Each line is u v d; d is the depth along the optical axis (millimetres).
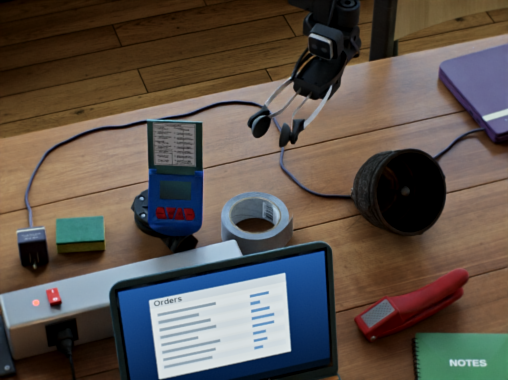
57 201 2227
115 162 2299
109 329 1993
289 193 2248
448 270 2121
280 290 1855
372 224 2155
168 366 1856
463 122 2390
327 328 1903
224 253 2035
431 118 2400
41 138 2343
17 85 3636
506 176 2286
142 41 3787
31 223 2165
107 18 3867
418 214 2174
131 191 2246
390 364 1979
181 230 2069
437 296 2023
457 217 2211
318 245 1844
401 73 2492
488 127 2354
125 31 3821
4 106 3569
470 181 2276
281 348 1896
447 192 2255
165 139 2003
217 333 1856
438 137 2359
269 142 2342
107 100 3591
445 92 2452
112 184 2258
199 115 2394
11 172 2277
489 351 1983
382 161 2092
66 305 1952
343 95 2441
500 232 2186
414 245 2162
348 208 2223
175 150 2014
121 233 2173
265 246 2118
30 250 2092
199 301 1827
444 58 2528
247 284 1837
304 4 2223
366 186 2105
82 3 3922
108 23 3849
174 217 2060
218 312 1842
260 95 2437
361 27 3851
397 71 2496
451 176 2284
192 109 2406
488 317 2049
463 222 2202
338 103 2424
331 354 1924
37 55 3735
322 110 2409
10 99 3591
